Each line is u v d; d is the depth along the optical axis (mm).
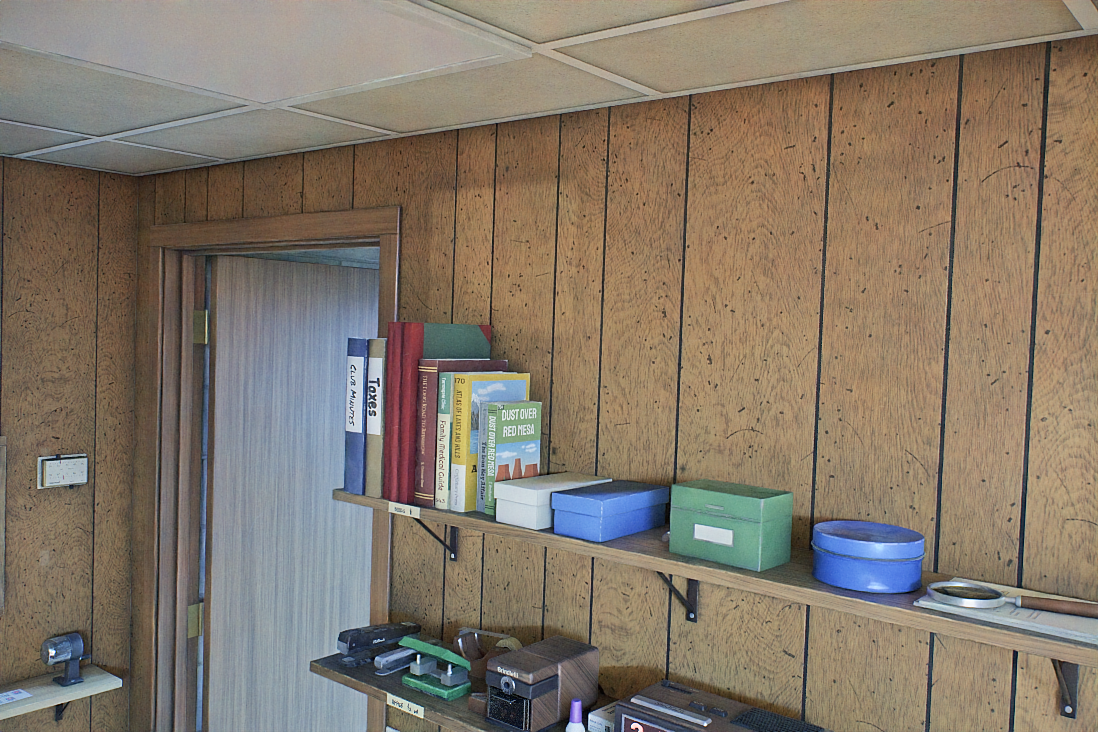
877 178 1297
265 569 2715
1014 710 1196
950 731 1243
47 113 1806
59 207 2407
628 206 1556
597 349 1598
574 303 1628
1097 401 1133
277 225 2146
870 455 1307
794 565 1241
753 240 1415
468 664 1551
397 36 1209
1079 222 1144
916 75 1263
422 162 1862
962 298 1229
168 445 2509
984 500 1214
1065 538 1156
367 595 3022
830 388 1342
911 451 1271
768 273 1400
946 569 1244
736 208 1432
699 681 1480
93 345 2492
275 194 2169
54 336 2414
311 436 2818
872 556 1116
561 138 1643
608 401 1585
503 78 1435
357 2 1086
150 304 2503
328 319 2845
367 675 1612
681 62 1317
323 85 1474
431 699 1518
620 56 1299
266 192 2191
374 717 1950
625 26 1166
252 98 1577
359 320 2939
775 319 1394
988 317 1209
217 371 2562
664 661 1520
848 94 1322
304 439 2799
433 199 1844
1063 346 1156
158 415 2489
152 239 2494
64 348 2435
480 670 1613
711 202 1459
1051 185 1162
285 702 2794
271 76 1430
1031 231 1177
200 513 2756
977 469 1219
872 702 1308
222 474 2590
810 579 1171
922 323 1261
